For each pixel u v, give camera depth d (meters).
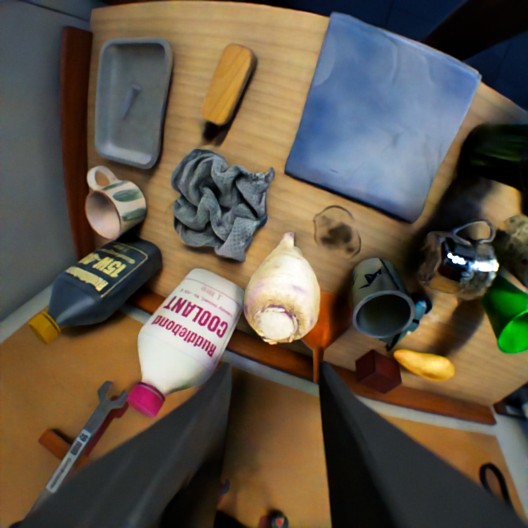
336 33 0.182
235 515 0.200
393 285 0.233
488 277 0.196
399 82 0.194
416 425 0.341
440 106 0.190
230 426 0.303
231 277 0.401
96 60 0.270
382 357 0.383
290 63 0.223
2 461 0.159
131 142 0.325
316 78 0.218
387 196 0.252
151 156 0.327
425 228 0.267
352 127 0.236
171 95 0.277
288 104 0.248
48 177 0.344
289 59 0.220
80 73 0.267
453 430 0.331
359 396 0.397
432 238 0.241
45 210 0.364
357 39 0.182
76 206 0.383
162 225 0.390
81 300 0.272
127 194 0.335
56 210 0.390
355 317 0.253
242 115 0.269
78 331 0.354
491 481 0.236
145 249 0.390
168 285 0.461
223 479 0.237
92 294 0.282
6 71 0.192
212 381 0.076
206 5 0.204
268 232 0.340
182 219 0.322
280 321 0.214
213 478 0.059
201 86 0.262
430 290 0.304
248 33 0.215
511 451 0.294
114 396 0.289
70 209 0.374
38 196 0.338
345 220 0.298
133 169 0.352
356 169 0.254
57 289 0.279
